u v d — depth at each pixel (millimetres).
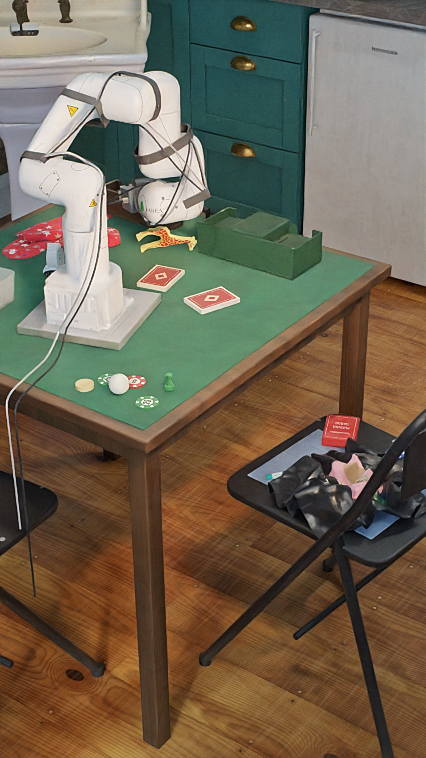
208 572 2794
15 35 3784
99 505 3019
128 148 4446
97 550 2867
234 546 2874
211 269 2463
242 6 3890
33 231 2622
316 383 3511
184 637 2610
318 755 2327
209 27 4001
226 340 2207
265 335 2222
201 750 2341
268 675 2510
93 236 2167
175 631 2627
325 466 2325
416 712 2419
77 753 2338
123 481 3106
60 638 2345
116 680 2503
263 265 2440
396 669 2521
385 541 2158
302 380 3527
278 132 4015
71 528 2941
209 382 2081
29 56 3481
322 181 4008
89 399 2038
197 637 2610
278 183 4115
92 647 2587
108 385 2071
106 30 3713
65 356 2164
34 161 2166
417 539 2168
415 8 3525
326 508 2169
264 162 4102
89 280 2206
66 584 2764
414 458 1954
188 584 2759
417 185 3799
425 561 2819
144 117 2207
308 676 2507
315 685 2485
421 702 2441
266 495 2280
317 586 2748
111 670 2528
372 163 3863
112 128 4451
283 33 3841
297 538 2898
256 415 3367
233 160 4188
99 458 3196
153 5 4110
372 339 3733
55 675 2518
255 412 3381
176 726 2394
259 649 2576
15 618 2668
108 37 3645
